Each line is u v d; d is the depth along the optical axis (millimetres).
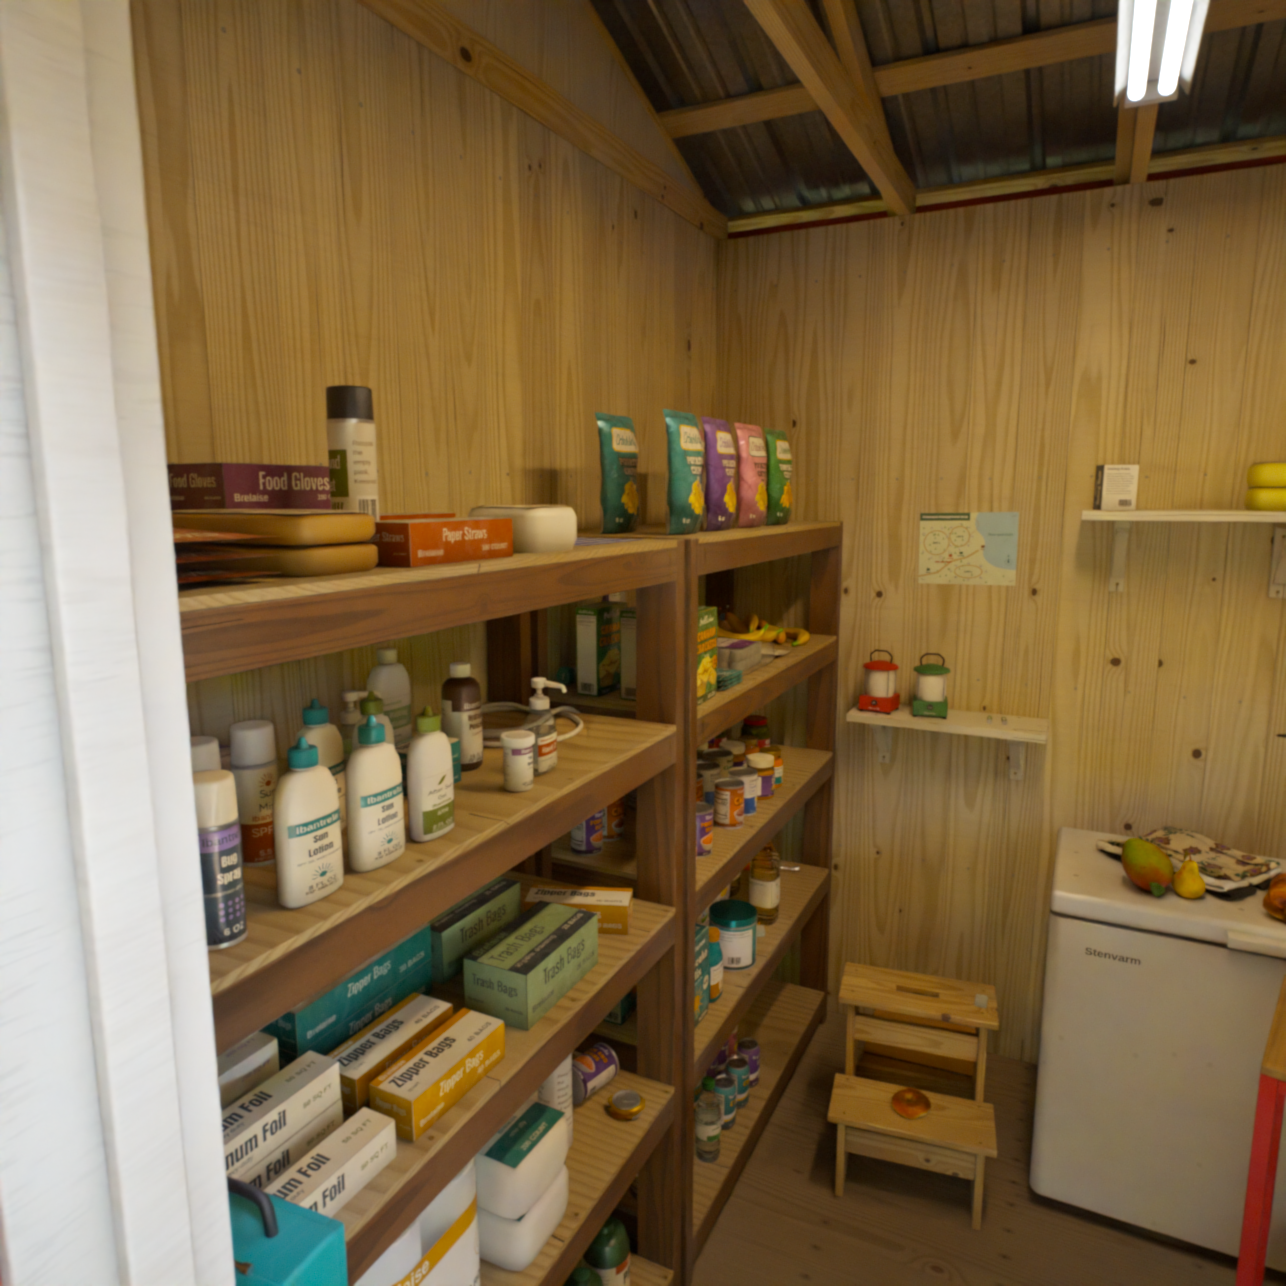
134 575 401
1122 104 2172
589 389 2257
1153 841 2373
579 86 2120
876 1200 2293
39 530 361
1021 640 2676
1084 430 2523
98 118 373
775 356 2889
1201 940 2029
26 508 358
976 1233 2190
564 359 2144
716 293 2941
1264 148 2363
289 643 887
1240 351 2336
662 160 2529
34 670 365
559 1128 1499
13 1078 369
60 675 369
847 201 2837
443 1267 1236
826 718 2892
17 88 334
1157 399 2434
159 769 418
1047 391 2551
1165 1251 2137
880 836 2957
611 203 2291
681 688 1766
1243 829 2485
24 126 337
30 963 372
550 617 2167
